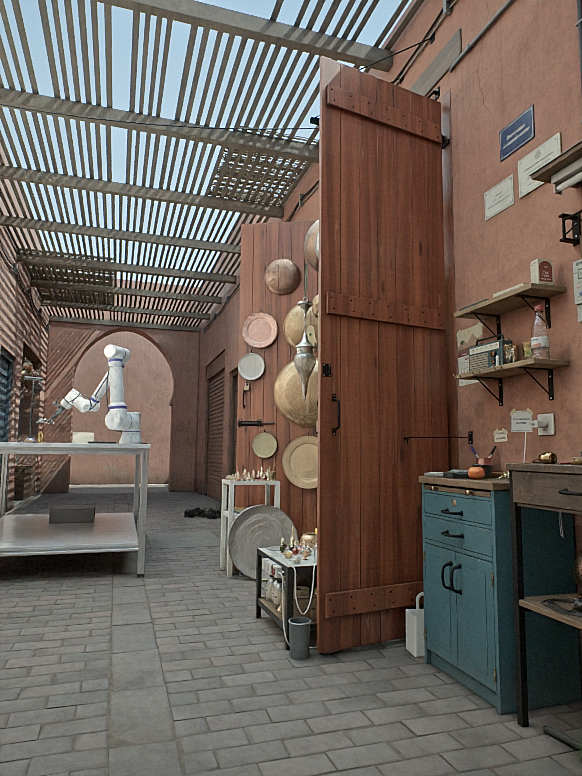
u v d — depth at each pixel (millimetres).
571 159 1891
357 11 3337
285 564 2535
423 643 2387
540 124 2305
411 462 2666
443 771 1528
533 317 2294
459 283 2810
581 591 1852
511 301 2272
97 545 3744
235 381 8542
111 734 1712
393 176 2787
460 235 2820
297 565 2516
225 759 1576
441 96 3053
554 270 2193
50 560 4333
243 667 2250
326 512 2420
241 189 5632
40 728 1744
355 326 2588
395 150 2810
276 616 2601
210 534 5750
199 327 11936
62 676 2134
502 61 2561
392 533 2574
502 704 1866
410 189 2833
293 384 4335
